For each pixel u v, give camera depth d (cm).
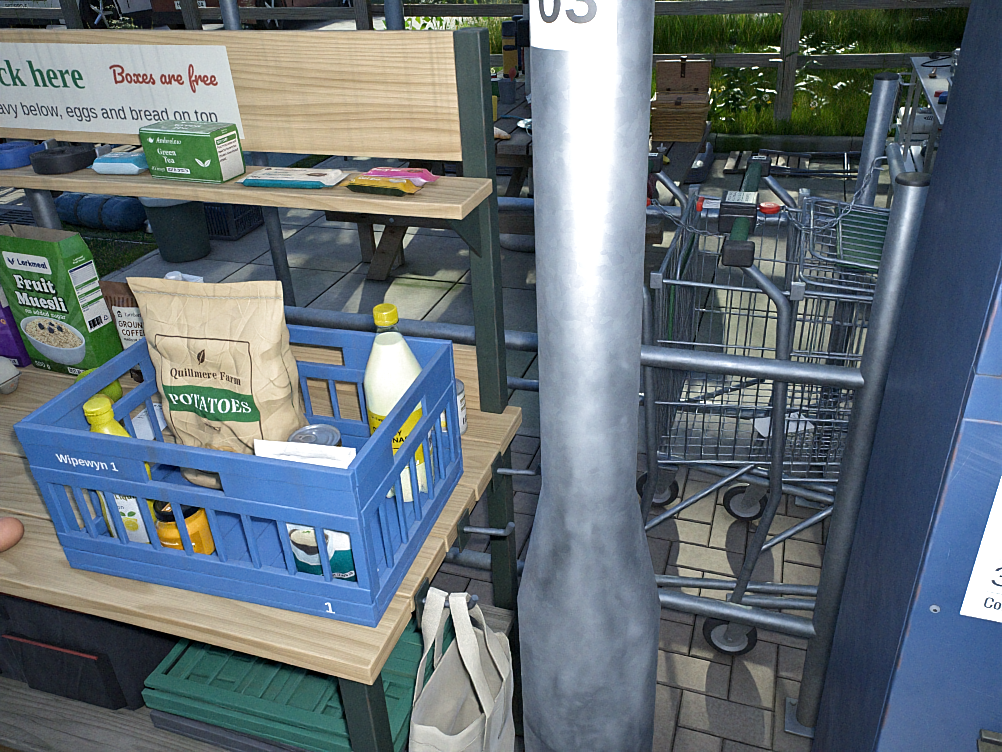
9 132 148.6
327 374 125.6
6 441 143.5
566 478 73.7
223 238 472.9
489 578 224.1
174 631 106.1
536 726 89.2
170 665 154.5
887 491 79.3
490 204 125.0
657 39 879.3
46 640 144.6
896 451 77.0
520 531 240.3
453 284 402.4
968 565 58.4
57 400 107.6
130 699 146.6
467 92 117.2
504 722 119.6
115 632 139.5
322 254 446.8
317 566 104.9
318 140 128.9
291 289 272.6
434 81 118.1
